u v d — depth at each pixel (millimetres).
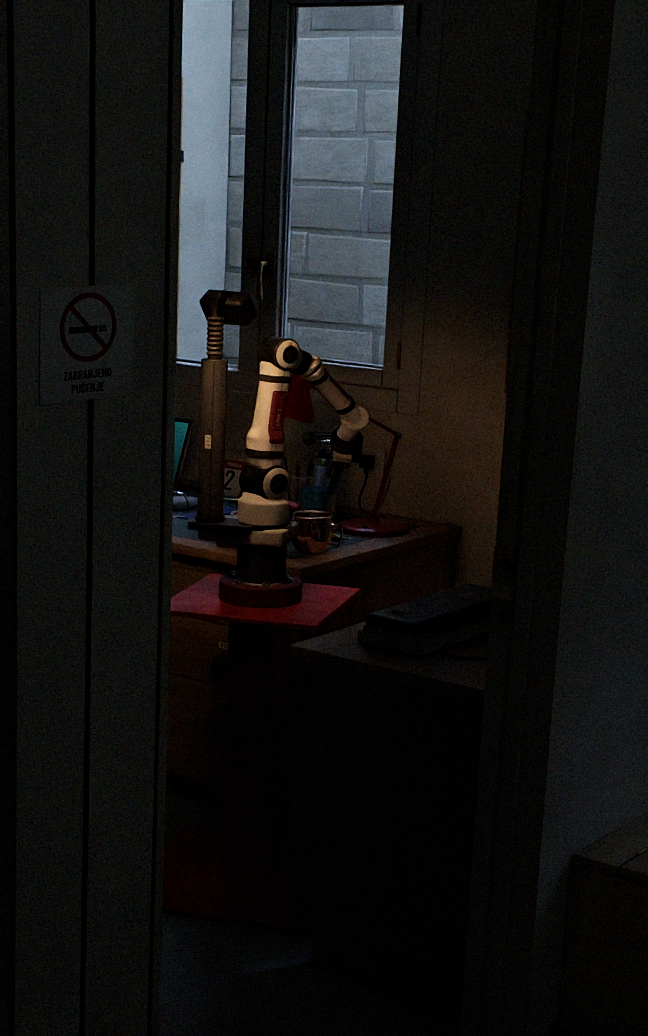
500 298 4322
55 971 2097
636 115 2780
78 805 2070
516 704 2981
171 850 4063
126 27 1886
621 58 2709
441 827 3287
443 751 3251
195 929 3694
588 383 2834
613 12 2658
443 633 3413
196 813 4327
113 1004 2196
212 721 4282
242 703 3790
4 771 1975
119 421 1994
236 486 4786
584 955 3145
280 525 3700
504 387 4363
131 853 2164
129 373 1990
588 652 3023
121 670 2081
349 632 3517
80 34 1837
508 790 3025
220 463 3666
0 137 1793
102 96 1877
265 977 3494
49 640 1976
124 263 1951
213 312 3587
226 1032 3277
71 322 1903
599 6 2669
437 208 4377
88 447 1976
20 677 1951
